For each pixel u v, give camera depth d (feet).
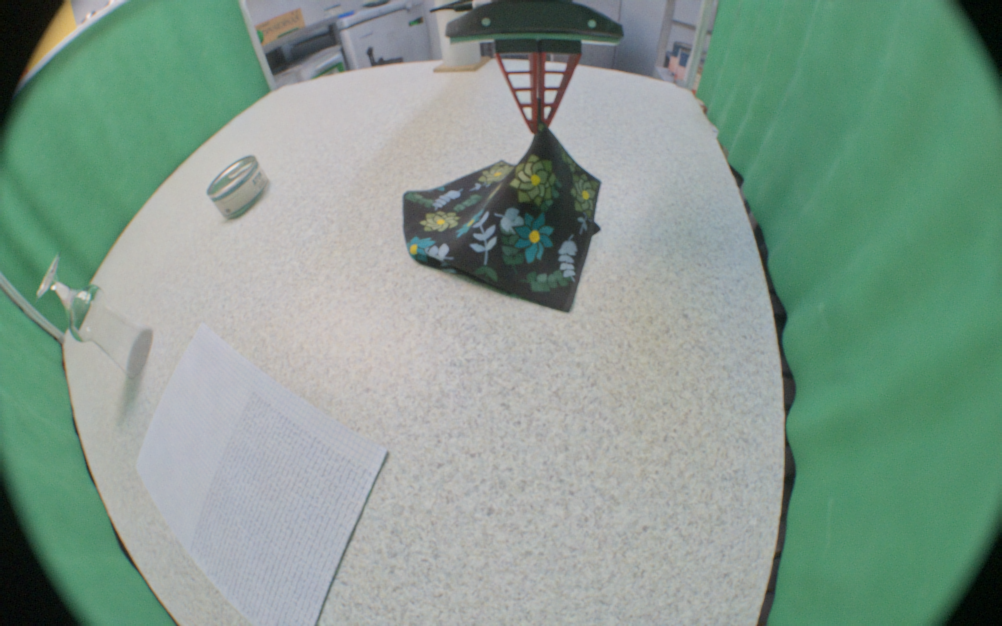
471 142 1.314
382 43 4.936
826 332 0.549
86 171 0.791
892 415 0.276
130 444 0.530
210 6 1.229
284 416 0.664
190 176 1.629
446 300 0.849
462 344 0.776
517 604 0.448
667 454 0.607
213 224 1.162
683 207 1.049
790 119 0.722
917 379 0.227
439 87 1.800
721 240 0.957
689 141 1.352
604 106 1.549
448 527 0.543
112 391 0.631
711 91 1.572
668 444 0.619
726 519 0.504
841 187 0.507
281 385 0.711
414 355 0.762
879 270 0.374
